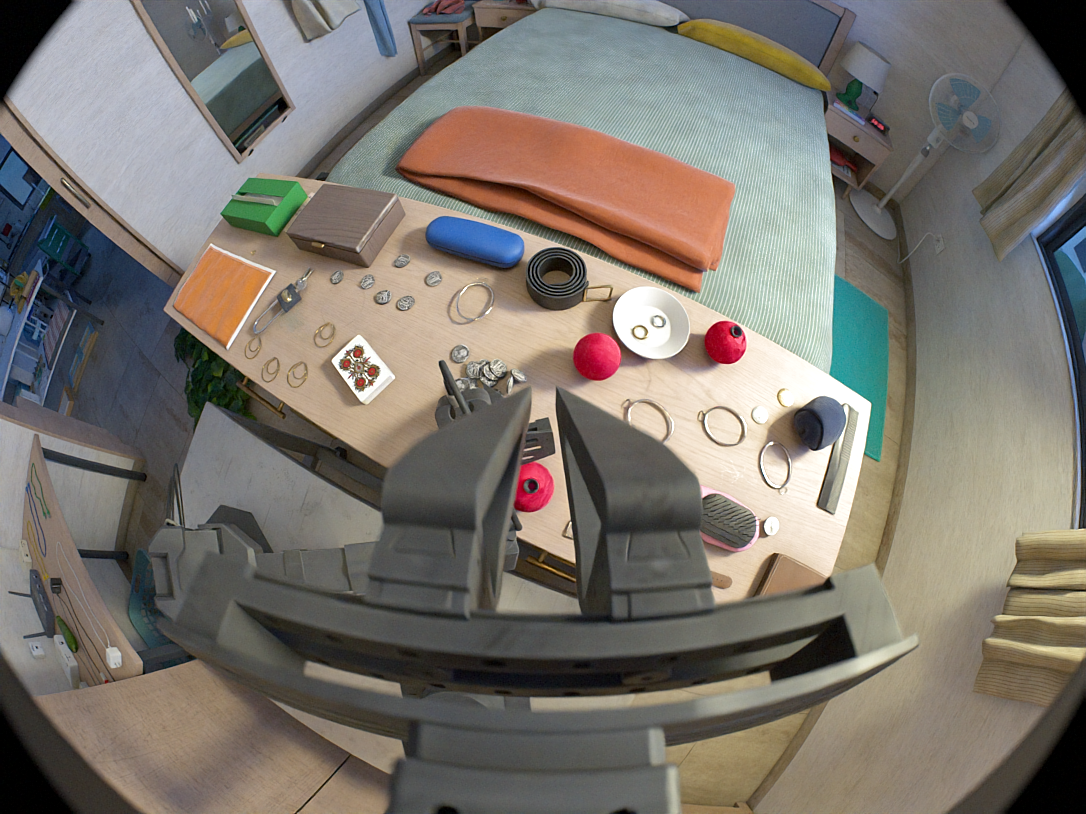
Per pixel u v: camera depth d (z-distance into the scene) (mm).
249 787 350
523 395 131
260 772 414
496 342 536
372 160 876
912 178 1282
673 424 497
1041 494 375
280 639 71
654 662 58
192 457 600
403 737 59
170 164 845
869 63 785
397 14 1347
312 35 981
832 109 1100
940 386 1030
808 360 717
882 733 560
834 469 474
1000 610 388
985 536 577
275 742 540
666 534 72
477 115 840
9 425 401
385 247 584
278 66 1016
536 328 540
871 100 1069
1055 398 370
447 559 67
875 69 789
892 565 993
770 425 498
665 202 776
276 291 574
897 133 1120
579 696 74
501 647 56
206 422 618
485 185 804
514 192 798
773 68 1040
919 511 962
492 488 85
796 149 902
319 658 71
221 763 359
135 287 1568
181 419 1318
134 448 1251
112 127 469
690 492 72
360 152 879
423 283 563
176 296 593
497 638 57
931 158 1063
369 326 548
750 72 1044
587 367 473
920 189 1254
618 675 71
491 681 70
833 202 856
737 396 510
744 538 441
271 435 838
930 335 1154
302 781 468
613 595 63
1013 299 595
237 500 579
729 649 57
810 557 448
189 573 244
